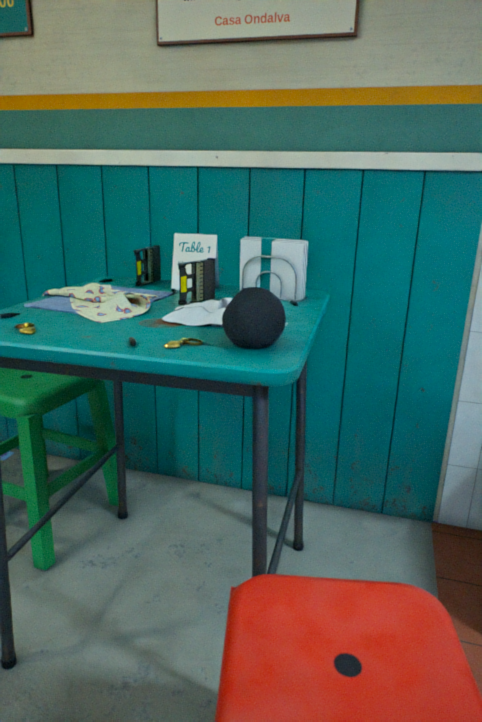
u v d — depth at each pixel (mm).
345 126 1337
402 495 1589
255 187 1434
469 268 1348
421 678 581
